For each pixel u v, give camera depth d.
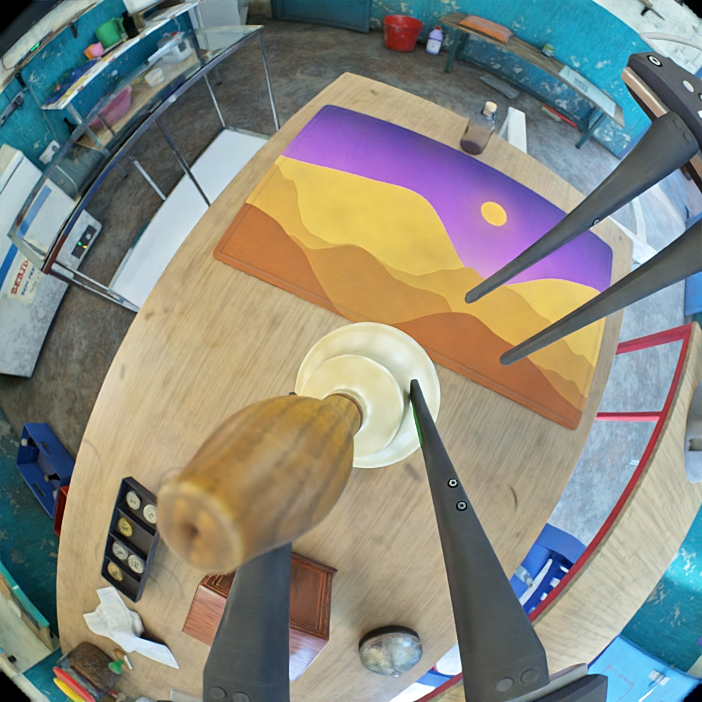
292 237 0.394
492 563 0.071
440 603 0.336
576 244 0.415
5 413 1.134
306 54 1.566
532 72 1.422
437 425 0.371
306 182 0.407
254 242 0.391
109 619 0.275
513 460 0.368
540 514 0.359
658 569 0.360
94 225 1.215
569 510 1.224
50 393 1.186
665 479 0.392
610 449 1.273
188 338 0.373
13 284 0.830
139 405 0.357
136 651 0.284
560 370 0.385
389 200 0.407
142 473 0.345
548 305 0.397
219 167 1.364
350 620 0.329
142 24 0.686
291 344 0.377
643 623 0.652
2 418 1.079
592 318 0.092
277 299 0.384
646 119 1.078
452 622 0.331
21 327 0.976
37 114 0.647
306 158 0.413
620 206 0.082
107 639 0.279
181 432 0.356
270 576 0.076
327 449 0.052
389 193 0.409
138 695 0.245
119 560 0.291
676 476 0.394
